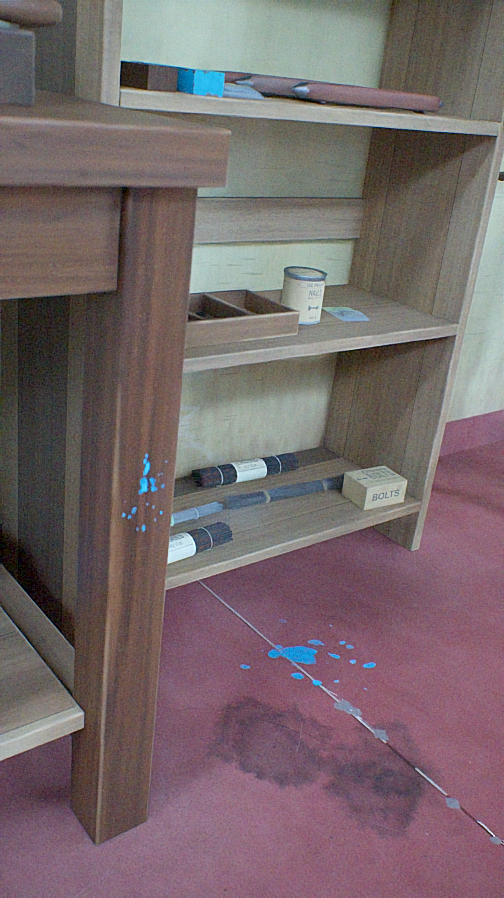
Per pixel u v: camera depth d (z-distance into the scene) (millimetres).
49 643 1180
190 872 1060
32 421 1372
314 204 1699
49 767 1188
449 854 1128
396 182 1706
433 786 1235
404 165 1683
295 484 1808
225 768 1223
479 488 2180
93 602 960
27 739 990
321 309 1632
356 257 1826
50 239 741
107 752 1022
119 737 1024
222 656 1452
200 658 1441
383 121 1332
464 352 2229
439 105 1486
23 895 1006
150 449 884
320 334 1476
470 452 2390
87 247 765
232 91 1224
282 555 1774
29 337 1326
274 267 1731
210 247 1617
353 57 1650
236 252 1659
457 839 1152
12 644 1130
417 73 1621
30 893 1010
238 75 1383
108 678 975
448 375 1687
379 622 1594
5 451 1485
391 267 1754
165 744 1252
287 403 1903
